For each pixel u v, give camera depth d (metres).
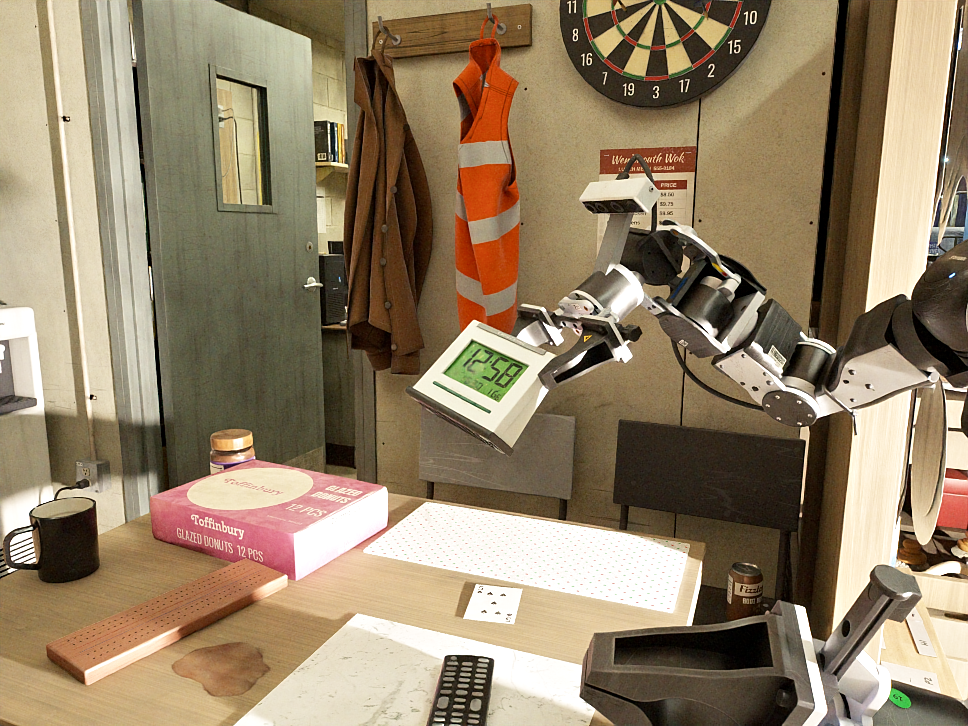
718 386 1.658
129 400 2.364
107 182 2.241
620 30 1.572
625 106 1.632
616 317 0.696
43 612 0.906
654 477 1.636
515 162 1.750
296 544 0.981
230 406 2.723
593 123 1.665
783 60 1.498
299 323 3.061
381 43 1.807
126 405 2.373
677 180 1.616
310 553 1.008
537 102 1.705
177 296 2.449
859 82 1.433
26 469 2.370
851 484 0.895
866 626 0.244
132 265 2.313
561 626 0.881
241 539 1.026
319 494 1.127
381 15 1.816
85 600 0.936
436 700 0.706
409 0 1.782
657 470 1.633
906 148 0.814
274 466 1.260
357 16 1.832
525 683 0.767
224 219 2.619
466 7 1.731
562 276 1.753
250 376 2.811
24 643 0.838
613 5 1.569
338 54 4.471
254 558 1.020
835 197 1.483
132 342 2.352
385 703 0.733
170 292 2.421
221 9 2.527
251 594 0.925
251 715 0.714
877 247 0.841
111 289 2.311
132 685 0.762
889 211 0.831
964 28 0.957
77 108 2.247
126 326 2.325
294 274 3.005
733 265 0.752
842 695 0.296
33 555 2.416
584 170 1.691
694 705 0.300
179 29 2.369
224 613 0.893
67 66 2.234
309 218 3.067
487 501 1.935
